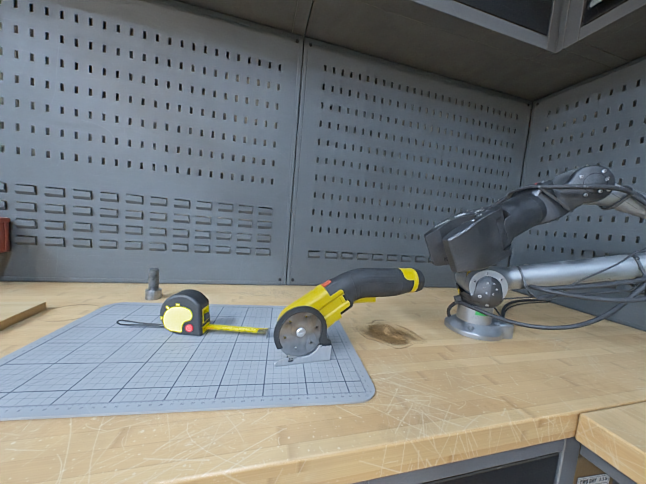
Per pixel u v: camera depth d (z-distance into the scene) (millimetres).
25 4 526
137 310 470
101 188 594
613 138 682
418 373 352
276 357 356
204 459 205
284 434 235
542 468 317
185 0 595
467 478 284
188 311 389
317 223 739
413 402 293
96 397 256
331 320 360
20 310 404
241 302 568
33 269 577
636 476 253
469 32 614
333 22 621
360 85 728
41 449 201
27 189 554
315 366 342
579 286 433
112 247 609
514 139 892
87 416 235
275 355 361
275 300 601
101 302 500
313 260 747
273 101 672
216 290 637
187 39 606
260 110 666
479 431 263
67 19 546
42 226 573
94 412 237
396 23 607
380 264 807
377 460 233
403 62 750
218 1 589
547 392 335
